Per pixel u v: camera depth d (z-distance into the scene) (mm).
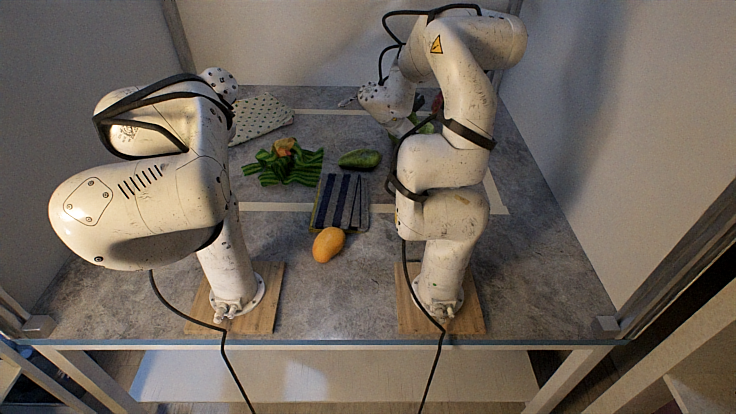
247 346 882
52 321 841
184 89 450
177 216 401
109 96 444
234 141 1363
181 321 867
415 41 727
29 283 875
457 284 821
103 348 882
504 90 1628
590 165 1016
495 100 606
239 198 1168
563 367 1046
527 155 1361
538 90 1317
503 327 872
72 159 1003
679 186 733
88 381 1006
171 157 412
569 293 942
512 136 1449
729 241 628
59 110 958
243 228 1078
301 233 1069
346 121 1503
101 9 1111
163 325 859
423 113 1559
